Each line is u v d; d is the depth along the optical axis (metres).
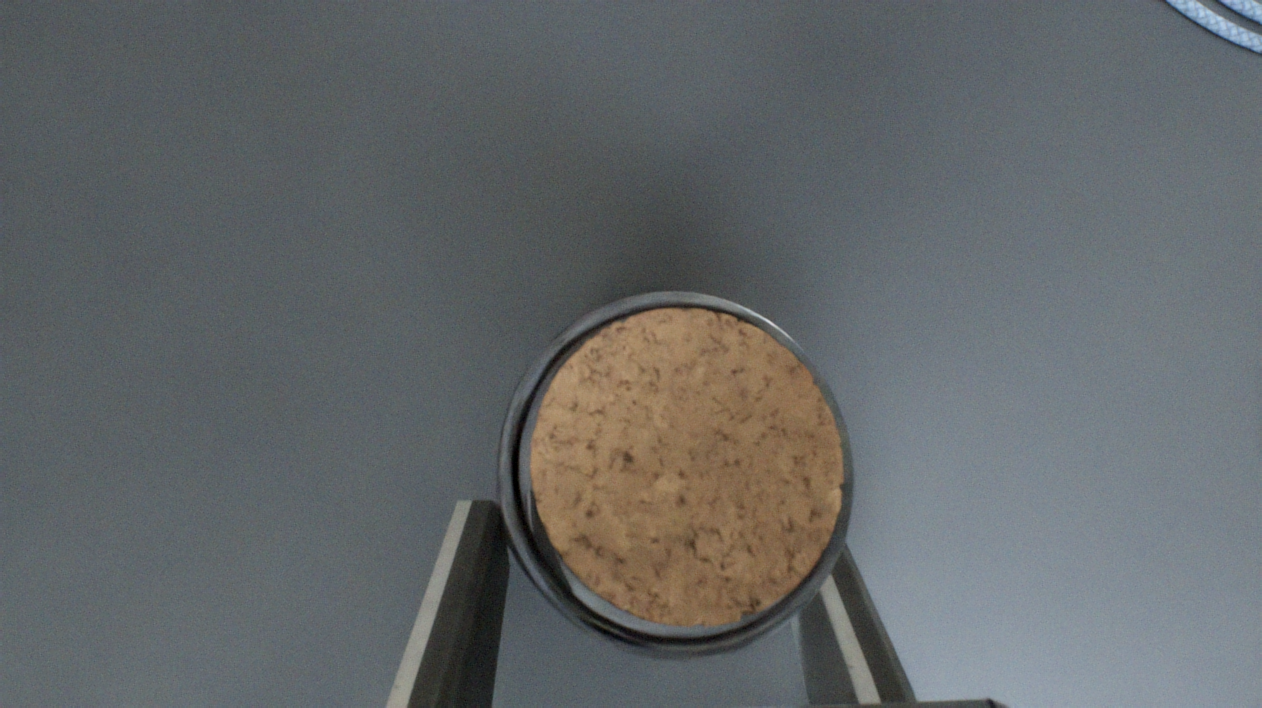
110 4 0.202
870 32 0.239
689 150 0.218
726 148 0.220
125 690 0.163
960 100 0.238
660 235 0.210
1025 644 0.197
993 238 0.227
